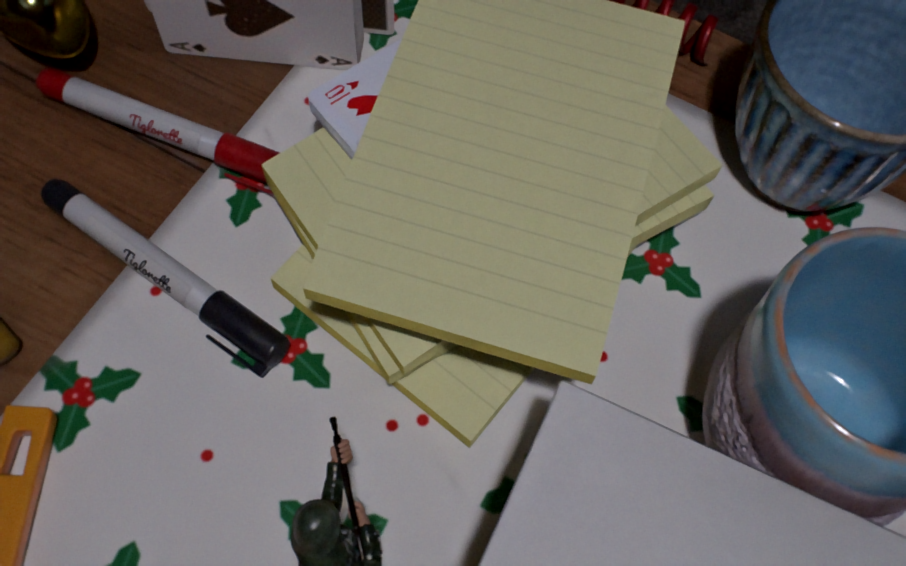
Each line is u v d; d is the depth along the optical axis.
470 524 0.338
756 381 0.282
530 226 0.323
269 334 0.353
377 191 0.326
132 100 0.402
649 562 0.268
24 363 0.357
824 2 0.376
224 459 0.344
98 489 0.337
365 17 0.429
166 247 0.383
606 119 0.342
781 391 0.266
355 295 0.313
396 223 0.322
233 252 0.383
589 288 0.315
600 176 0.332
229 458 0.344
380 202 0.325
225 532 0.332
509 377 0.351
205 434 0.348
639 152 0.337
